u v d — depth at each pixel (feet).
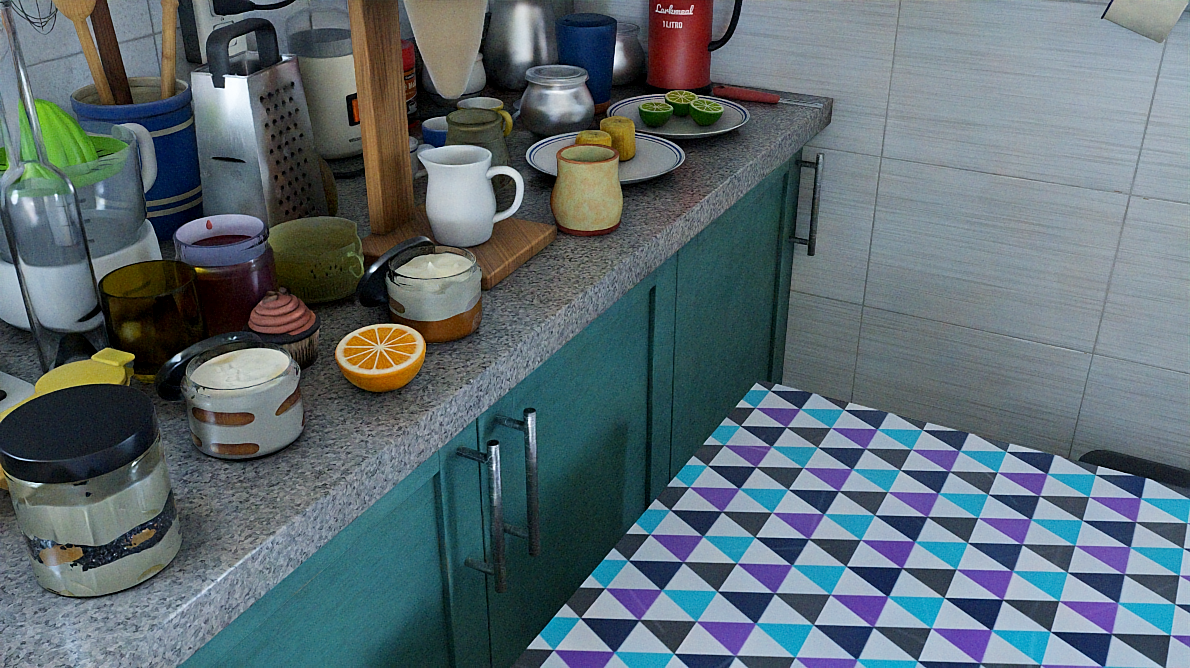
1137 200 5.144
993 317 5.702
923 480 3.764
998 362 5.790
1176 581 3.305
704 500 3.665
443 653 3.631
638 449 4.754
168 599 2.300
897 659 3.023
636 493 4.848
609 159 3.916
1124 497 3.676
